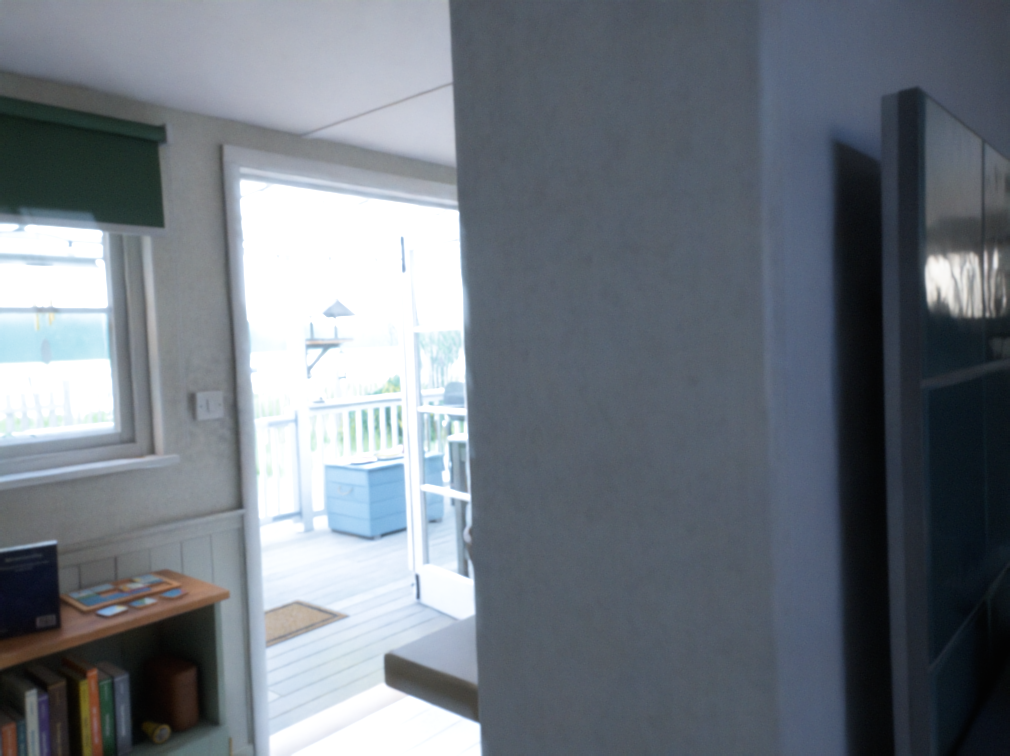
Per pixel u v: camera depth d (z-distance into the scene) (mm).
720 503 249
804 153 287
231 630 2468
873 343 351
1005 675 367
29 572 1784
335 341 5792
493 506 315
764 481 239
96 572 2166
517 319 301
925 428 287
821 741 299
